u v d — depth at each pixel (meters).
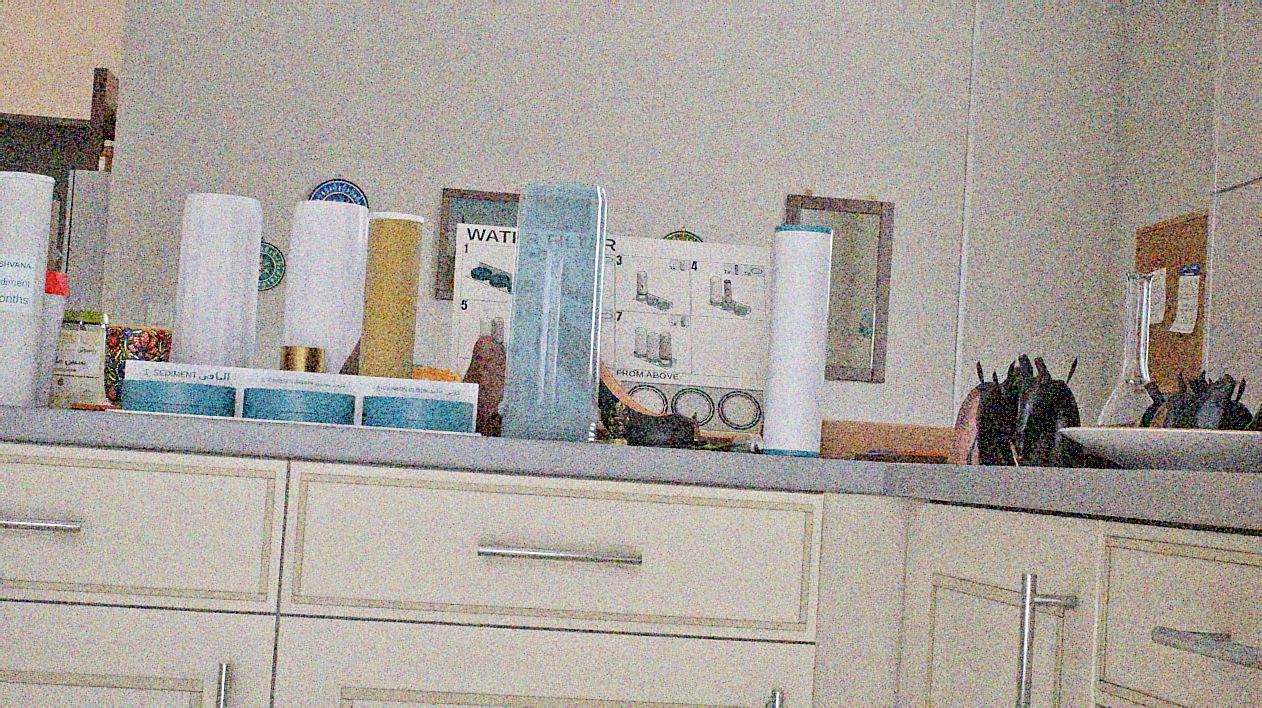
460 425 2.134
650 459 2.075
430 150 6.419
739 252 2.663
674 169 6.515
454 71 6.441
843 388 6.550
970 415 1.898
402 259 2.254
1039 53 6.690
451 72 6.440
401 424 2.107
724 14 6.561
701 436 2.486
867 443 2.399
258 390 2.105
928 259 6.607
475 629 2.046
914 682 1.993
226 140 6.339
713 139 6.536
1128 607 1.445
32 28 7.849
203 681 2.010
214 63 6.347
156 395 2.077
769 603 2.086
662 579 2.073
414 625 2.039
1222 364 2.710
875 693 2.108
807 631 2.089
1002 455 2.038
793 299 2.125
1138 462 1.538
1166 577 1.380
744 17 6.569
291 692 2.020
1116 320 6.568
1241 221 2.682
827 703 2.101
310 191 6.364
